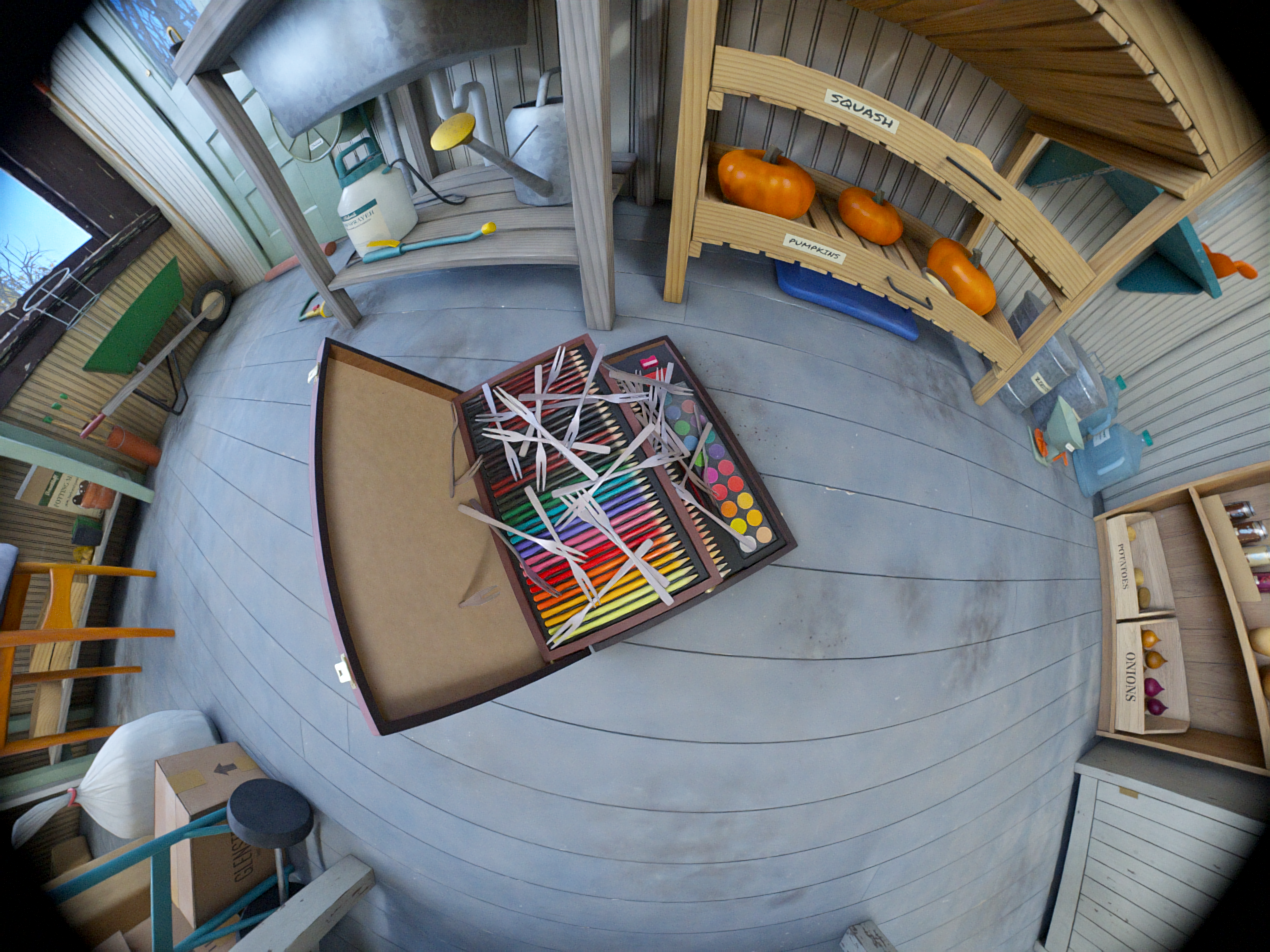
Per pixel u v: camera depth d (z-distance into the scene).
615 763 0.406
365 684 0.179
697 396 0.586
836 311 0.698
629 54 0.371
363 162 0.341
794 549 0.516
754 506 0.525
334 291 0.559
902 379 0.639
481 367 0.623
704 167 0.511
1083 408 0.402
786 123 0.501
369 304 0.714
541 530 0.427
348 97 0.150
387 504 0.316
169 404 0.666
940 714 0.391
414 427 0.407
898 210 0.577
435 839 0.308
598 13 0.107
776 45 0.267
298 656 0.413
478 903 0.239
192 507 0.492
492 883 0.275
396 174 0.413
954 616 0.462
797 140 0.543
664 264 0.725
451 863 0.285
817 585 0.497
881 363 0.651
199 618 0.370
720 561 0.497
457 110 0.411
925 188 0.480
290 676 0.392
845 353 0.652
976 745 0.335
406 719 0.190
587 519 0.427
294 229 0.334
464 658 0.299
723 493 0.532
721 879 0.299
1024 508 0.535
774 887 0.274
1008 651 0.411
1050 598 0.436
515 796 0.374
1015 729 0.316
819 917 0.205
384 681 0.210
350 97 0.152
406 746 0.386
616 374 0.484
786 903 0.245
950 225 0.539
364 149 0.526
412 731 0.399
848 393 0.617
